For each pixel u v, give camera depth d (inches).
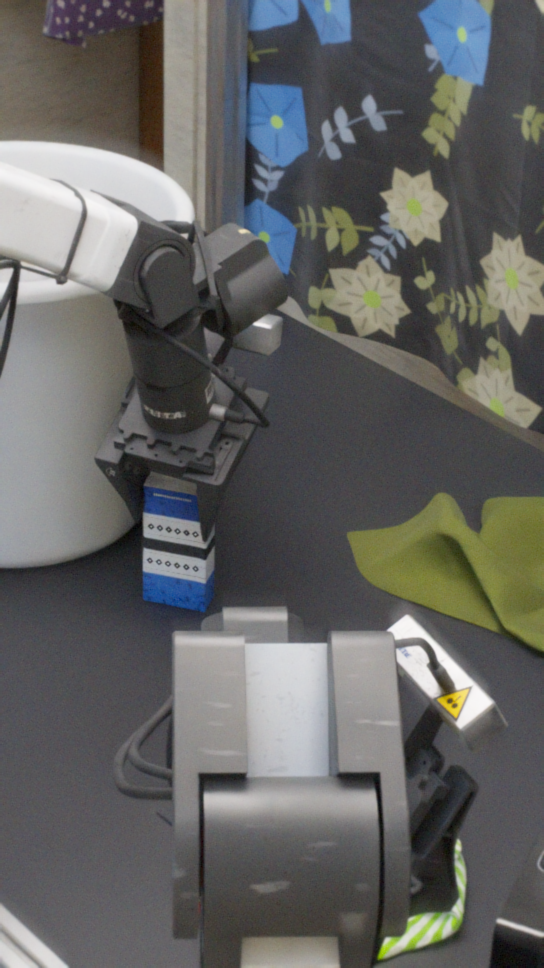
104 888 54.59
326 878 30.78
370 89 77.41
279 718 33.64
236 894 30.76
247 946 32.46
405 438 75.74
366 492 72.38
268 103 82.05
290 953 32.41
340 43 77.56
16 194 53.40
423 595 66.83
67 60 140.63
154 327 58.06
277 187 83.70
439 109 75.83
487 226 75.11
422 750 45.90
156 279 56.57
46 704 61.41
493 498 70.08
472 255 76.27
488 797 58.23
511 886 55.06
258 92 82.06
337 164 79.71
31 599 66.14
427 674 45.51
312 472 73.46
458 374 78.92
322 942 32.56
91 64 142.16
